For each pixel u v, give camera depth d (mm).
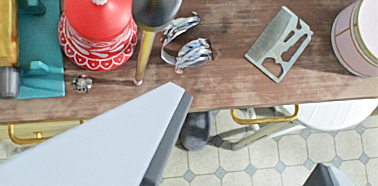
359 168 1434
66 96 473
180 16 510
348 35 499
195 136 1299
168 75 497
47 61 471
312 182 74
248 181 1362
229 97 505
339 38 519
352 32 491
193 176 1334
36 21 476
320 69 531
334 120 957
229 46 515
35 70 445
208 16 516
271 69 520
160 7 218
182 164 1334
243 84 511
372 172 1440
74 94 475
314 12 541
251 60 516
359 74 531
